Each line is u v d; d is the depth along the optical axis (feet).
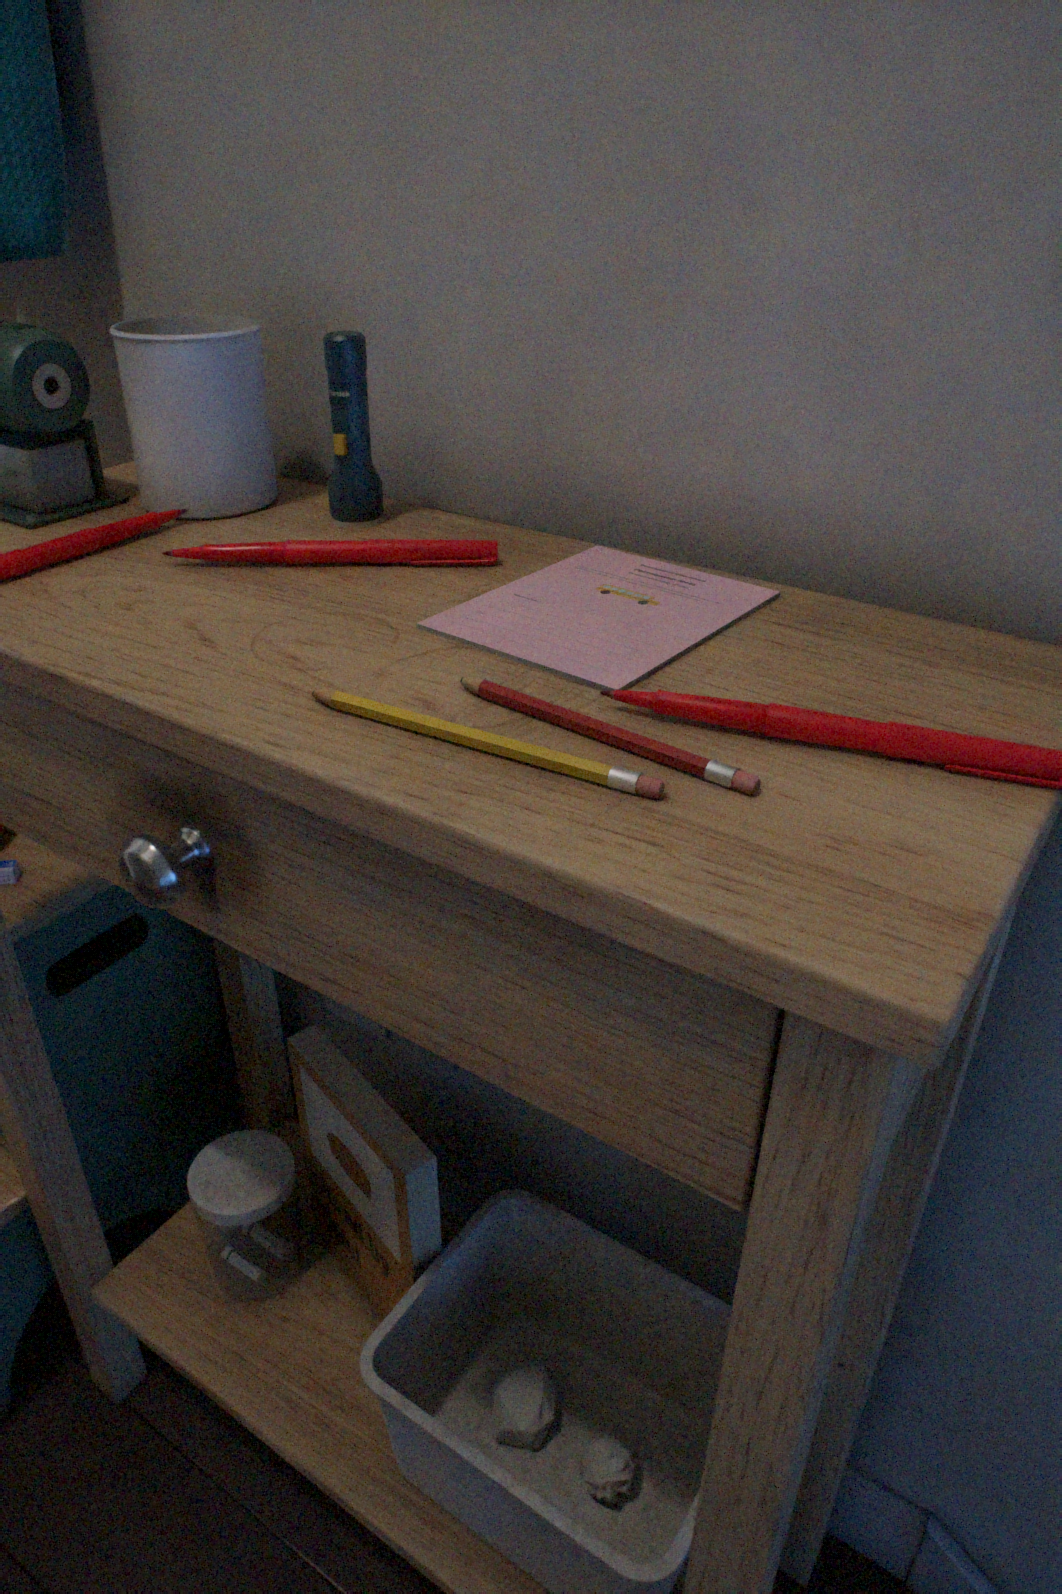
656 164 1.625
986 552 1.596
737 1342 1.287
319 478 2.301
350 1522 2.849
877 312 1.540
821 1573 2.759
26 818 1.790
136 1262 2.929
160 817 1.536
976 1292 2.233
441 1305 2.500
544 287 1.817
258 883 1.462
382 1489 2.437
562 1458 2.490
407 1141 2.370
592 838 1.098
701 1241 2.677
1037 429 1.488
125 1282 2.876
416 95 1.798
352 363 1.849
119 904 2.879
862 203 1.491
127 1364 3.087
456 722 1.315
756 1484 1.396
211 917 1.575
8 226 2.165
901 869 1.058
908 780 1.207
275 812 1.368
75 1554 2.779
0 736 1.717
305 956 1.474
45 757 1.660
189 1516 2.858
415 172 1.861
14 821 1.822
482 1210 2.592
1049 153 1.348
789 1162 1.105
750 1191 1.187
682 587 1.706
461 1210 3.272
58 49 2.202
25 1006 2.411
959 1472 2.503
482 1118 2.992
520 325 1.873
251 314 2.212
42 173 2.155
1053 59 1.307
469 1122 3.037
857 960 0.938
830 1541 2.823
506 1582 2.281
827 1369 1.338
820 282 1.566
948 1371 2.380
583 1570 2.080
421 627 1.565
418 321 1.989
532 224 1.780
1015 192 1.386
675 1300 2.443
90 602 1.650
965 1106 2.047
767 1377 1.283
